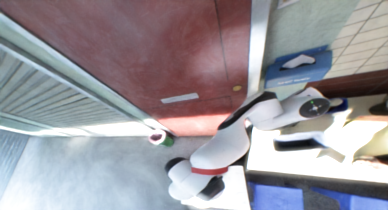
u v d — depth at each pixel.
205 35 0.521
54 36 0.636
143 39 0.577
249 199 1.397
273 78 0.611
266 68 0.662
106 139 3.096
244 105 0.425
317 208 1.138
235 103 0.959
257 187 1.030
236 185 0.911
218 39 0.529
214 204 0.947
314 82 0.702
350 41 0.493
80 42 0.642
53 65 0.890
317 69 0.535
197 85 0.822
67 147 4.064
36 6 0.511
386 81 0.632
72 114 1.839
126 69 0.778
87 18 0.526
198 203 0.650
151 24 0.512
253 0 0.395
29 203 4.332
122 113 1.461
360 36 0.473
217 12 0.447
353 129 0.667
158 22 0.501
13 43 0.753
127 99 1.148
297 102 0.385
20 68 0.951
